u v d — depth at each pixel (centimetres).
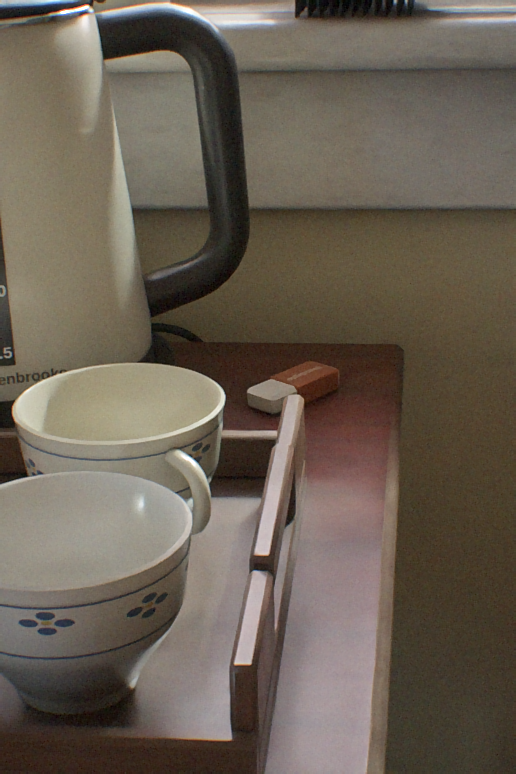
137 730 45.2
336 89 82.7
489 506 93.2
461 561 94.9
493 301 88.0
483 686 98.3
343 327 89.7
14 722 49.6
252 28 79.0
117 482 53.3
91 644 46.8
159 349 80.1
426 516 94.0
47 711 50.1
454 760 100.8
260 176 85.1
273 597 50.2
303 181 84.9
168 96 83.9
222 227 77.3
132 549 53.7
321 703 51.1
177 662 52.8
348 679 52.5
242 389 79.5
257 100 83.4
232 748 44.5
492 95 81.8
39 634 46.4
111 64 80.5
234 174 76.2
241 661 44.7
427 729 100.1
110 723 49.3
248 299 89.8
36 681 48.2
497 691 98.3
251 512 64.0
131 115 84.6
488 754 100.3
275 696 51.3
